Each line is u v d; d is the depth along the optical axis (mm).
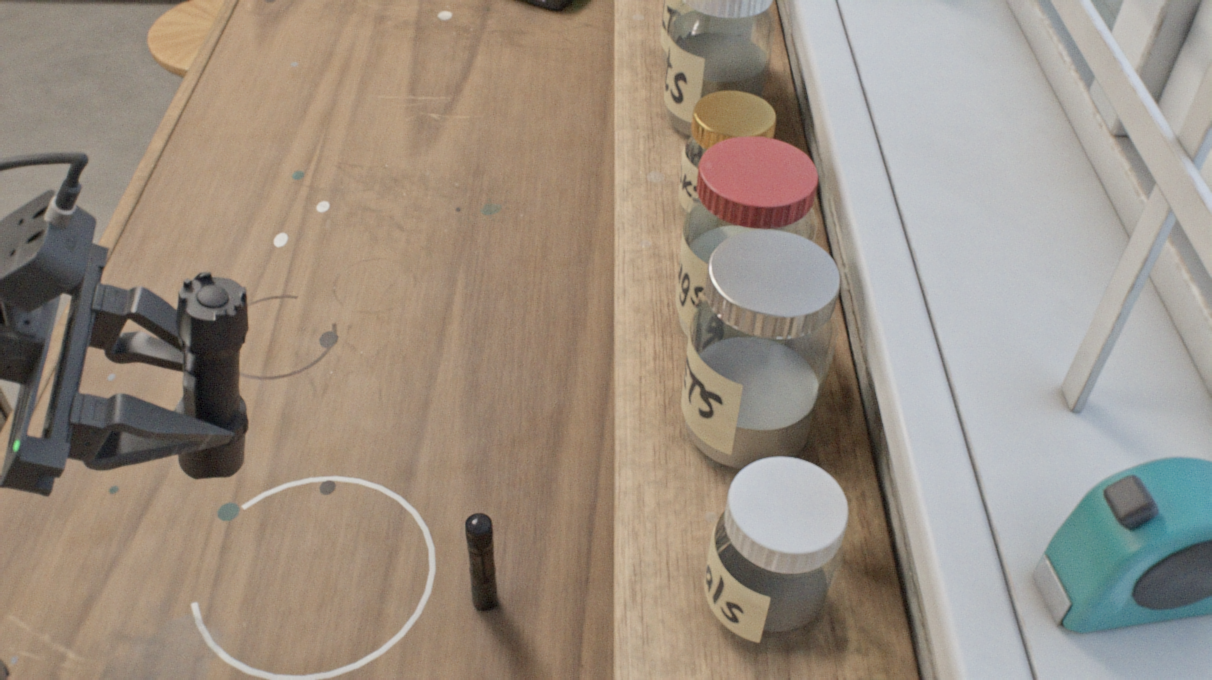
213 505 838
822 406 651
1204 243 379
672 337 688
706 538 582
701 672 527
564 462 877
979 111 668
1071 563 406
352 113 1218
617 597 555
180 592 783
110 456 611
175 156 1153
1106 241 582
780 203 592
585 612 781
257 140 1177
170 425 608
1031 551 440
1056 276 561
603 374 947
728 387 565
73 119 2764
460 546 818
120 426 584
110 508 833
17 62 2948
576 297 1015
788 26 957
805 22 740
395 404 916
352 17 1368
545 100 1247
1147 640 413
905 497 471
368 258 1045
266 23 1353
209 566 799
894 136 646
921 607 541
